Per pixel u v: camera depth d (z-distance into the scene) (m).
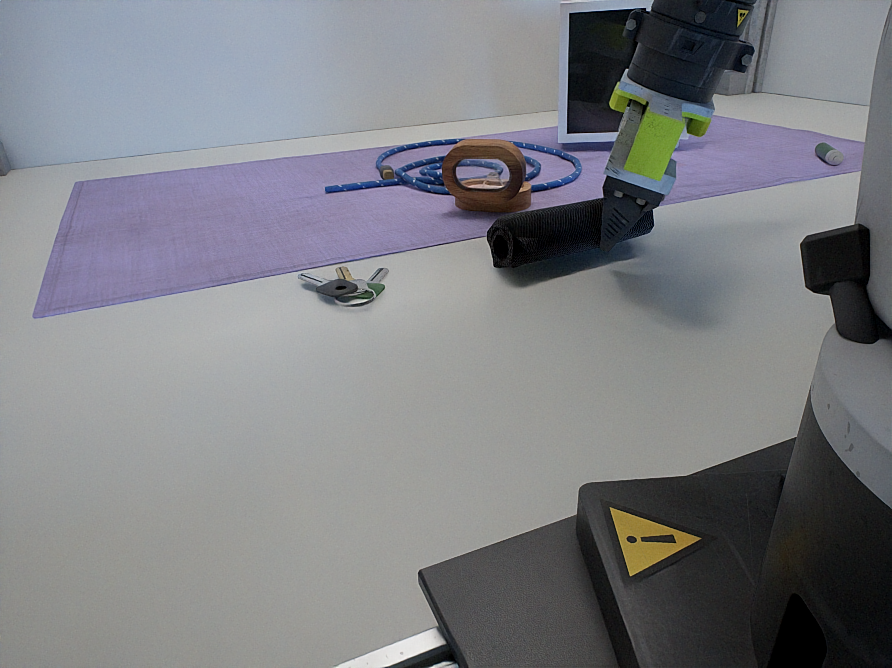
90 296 0.433
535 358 0.339
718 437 0.274
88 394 0.323
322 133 0.945
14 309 0.421
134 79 0.825
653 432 0.279
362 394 0.314
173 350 0.362
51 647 0.194
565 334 0.362
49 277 0.468
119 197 0.665
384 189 0.648
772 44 1.140
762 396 0.300
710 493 0.184
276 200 0.632
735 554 0.164
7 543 0.233
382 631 0.195
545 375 0.324
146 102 0.841
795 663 0.131
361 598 0.206
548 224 0.428
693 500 0.182
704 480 0.189
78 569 0.221
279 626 0.198
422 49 0.950
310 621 0.199
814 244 0.128
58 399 0.320
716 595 0.153
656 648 0.141
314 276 0.435
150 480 0.262
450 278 0.441
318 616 0.201
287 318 0.394
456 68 0.982
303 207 0.604
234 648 0.192
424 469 0.262
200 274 0.462
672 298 0.400
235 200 0.633
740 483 0.187
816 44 1.064
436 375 0.328
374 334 0.371
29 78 0.782
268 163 0.784
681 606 0.150
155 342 0.372
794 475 0.123
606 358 0.337
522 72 1.026
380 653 0.166
